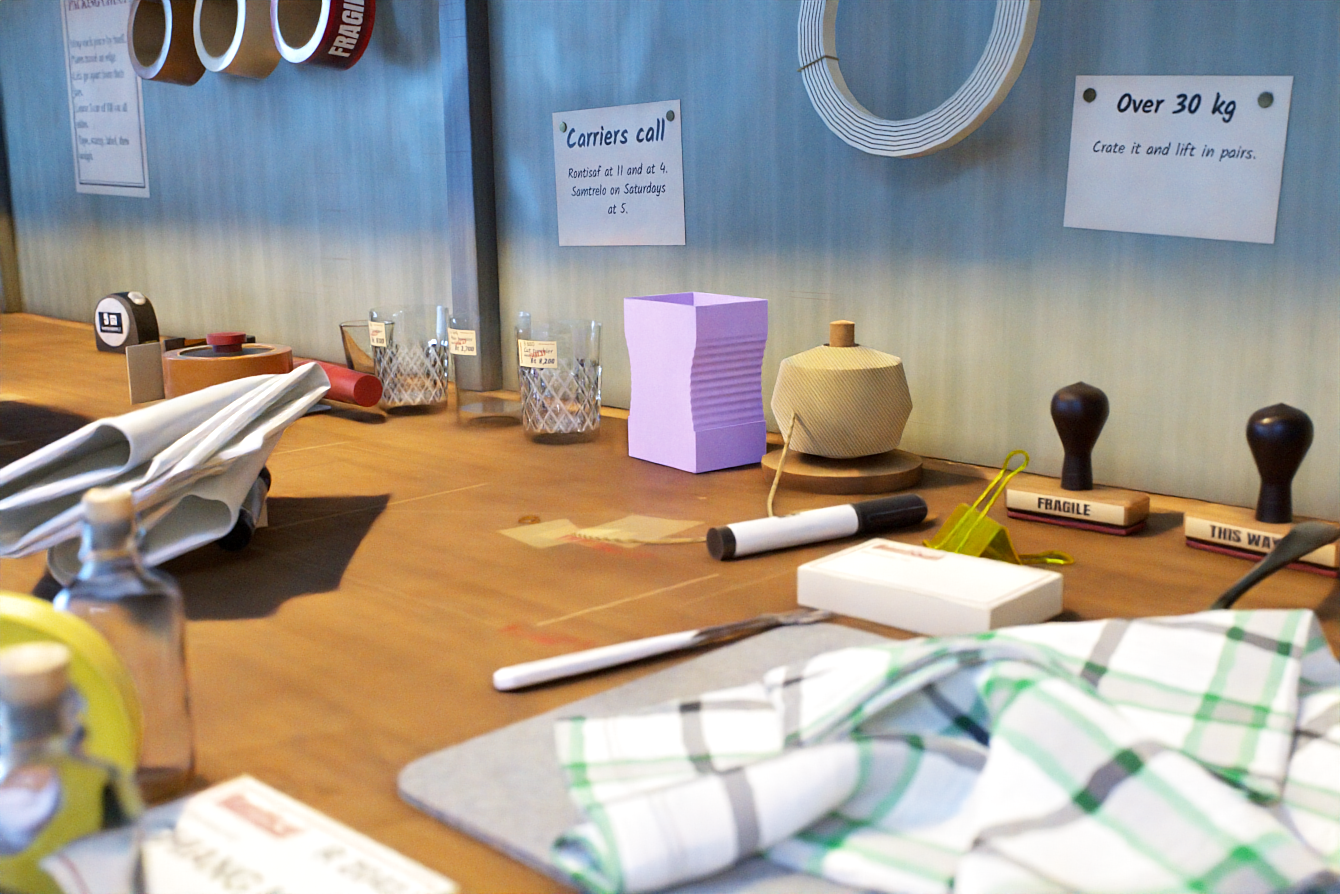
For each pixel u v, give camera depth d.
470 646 0.620
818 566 0.667
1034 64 0.886
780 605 0.669
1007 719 0.423
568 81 1.187
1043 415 0.919
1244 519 0.730
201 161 1.644
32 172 1.984
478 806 0.456
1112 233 0.866
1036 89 0.888
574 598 0.685
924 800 0.436
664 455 0.972
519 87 1.232
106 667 0.412
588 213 1.193
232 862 0.383
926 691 0.483
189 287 1.710
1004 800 0.403
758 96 1.046
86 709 0.407
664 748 0.488
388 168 1.386
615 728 0.506
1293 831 0.421
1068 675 0.442
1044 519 0.807
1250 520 0.728
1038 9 0.846
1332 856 0.406
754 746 0.488
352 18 1.290
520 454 1.022
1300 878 0.362
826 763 0.421
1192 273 0.835
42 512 0.720
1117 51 0.847
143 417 0.685
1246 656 0.530
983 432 0.953
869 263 0.998
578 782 0.462
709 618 0.652
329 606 0.677
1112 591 0.679
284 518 0.847
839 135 0.939
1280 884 0.361
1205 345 0.836
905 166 0.964
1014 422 0.935
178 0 1.491
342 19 1.284
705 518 0.832
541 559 0.753
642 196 1.145
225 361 1.144
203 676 0.589
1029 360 0.920
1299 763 0.467
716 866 0.405
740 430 0.963
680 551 0.761
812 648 0.596
